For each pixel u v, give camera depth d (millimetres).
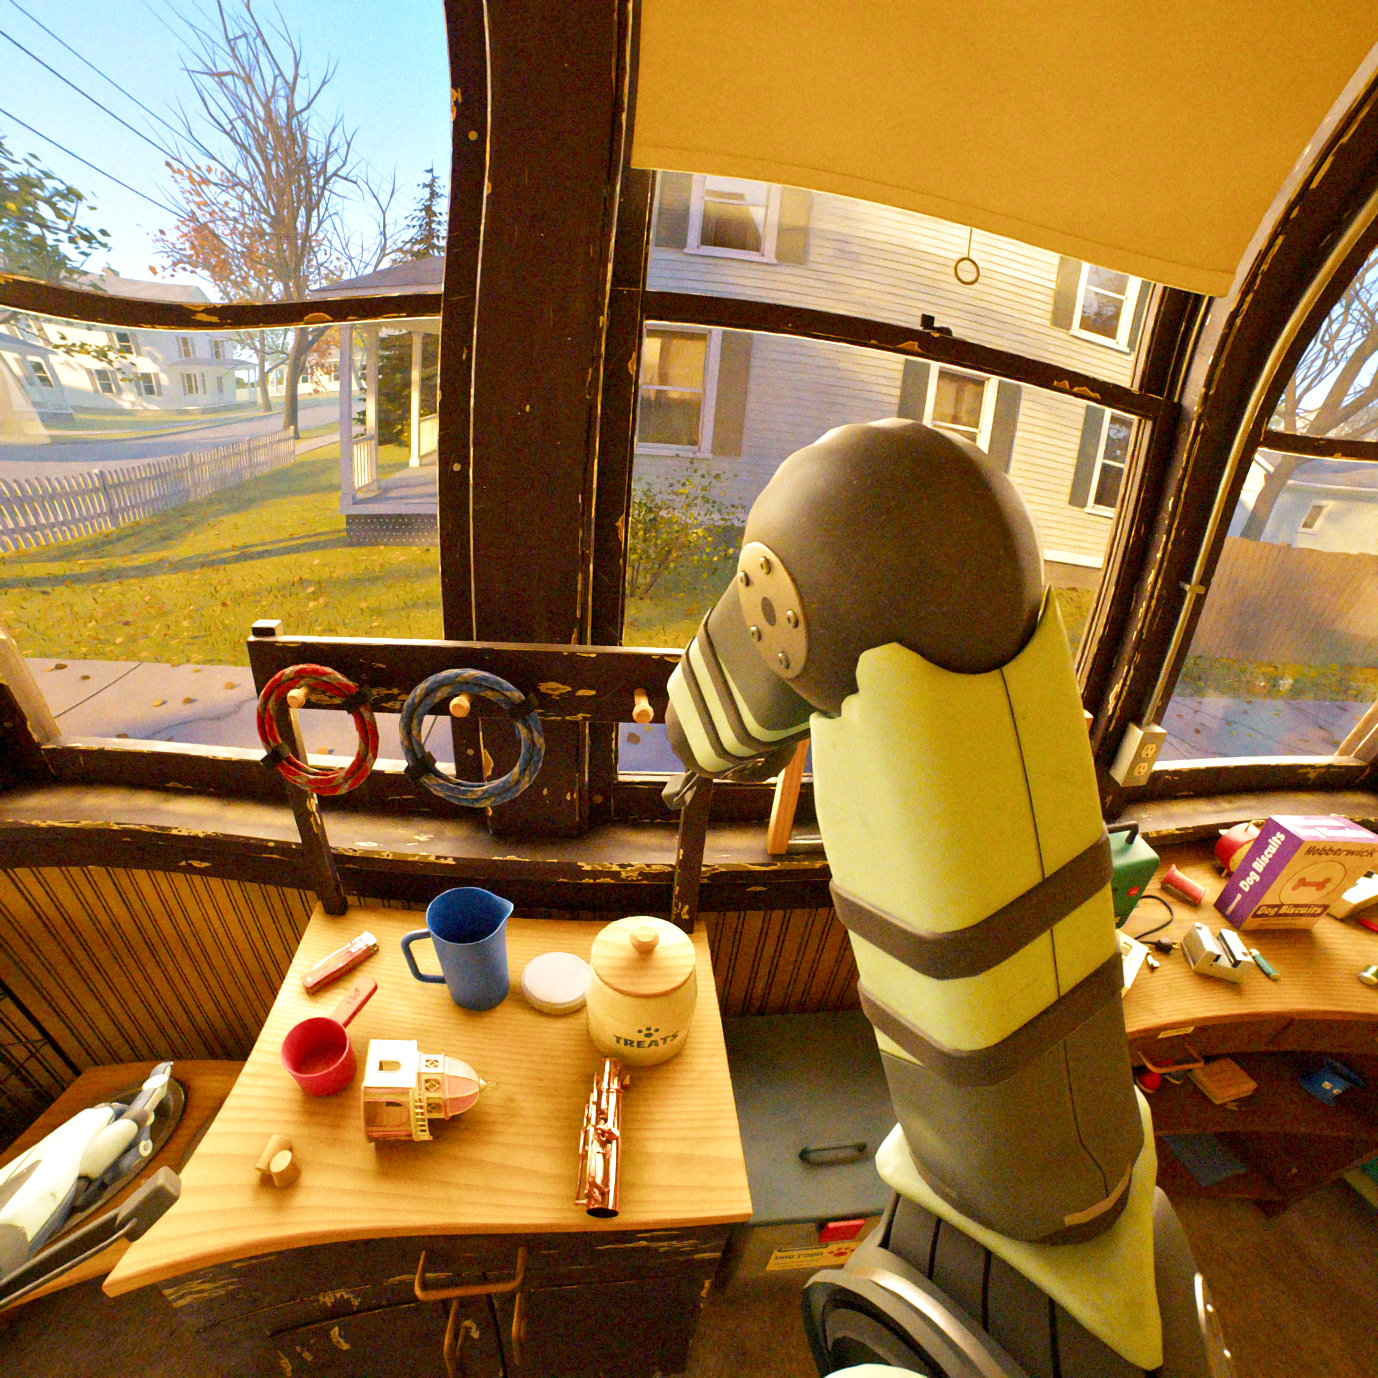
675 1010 696
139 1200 310
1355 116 644
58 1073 1172
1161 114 621
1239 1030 830
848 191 634
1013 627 156
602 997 693
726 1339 969
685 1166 612
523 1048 738
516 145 572
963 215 651
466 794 709
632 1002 676
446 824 976
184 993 1099
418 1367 712
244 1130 572
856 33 561
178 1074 1028
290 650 678
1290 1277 1159
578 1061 731
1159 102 616
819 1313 208
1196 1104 1047
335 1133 585
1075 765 165
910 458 152
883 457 155
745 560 183
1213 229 678
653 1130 652
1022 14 570
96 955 1028
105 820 835
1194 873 1074
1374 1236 1249
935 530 147
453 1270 600
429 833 951
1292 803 1185
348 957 797
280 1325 604
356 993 708
